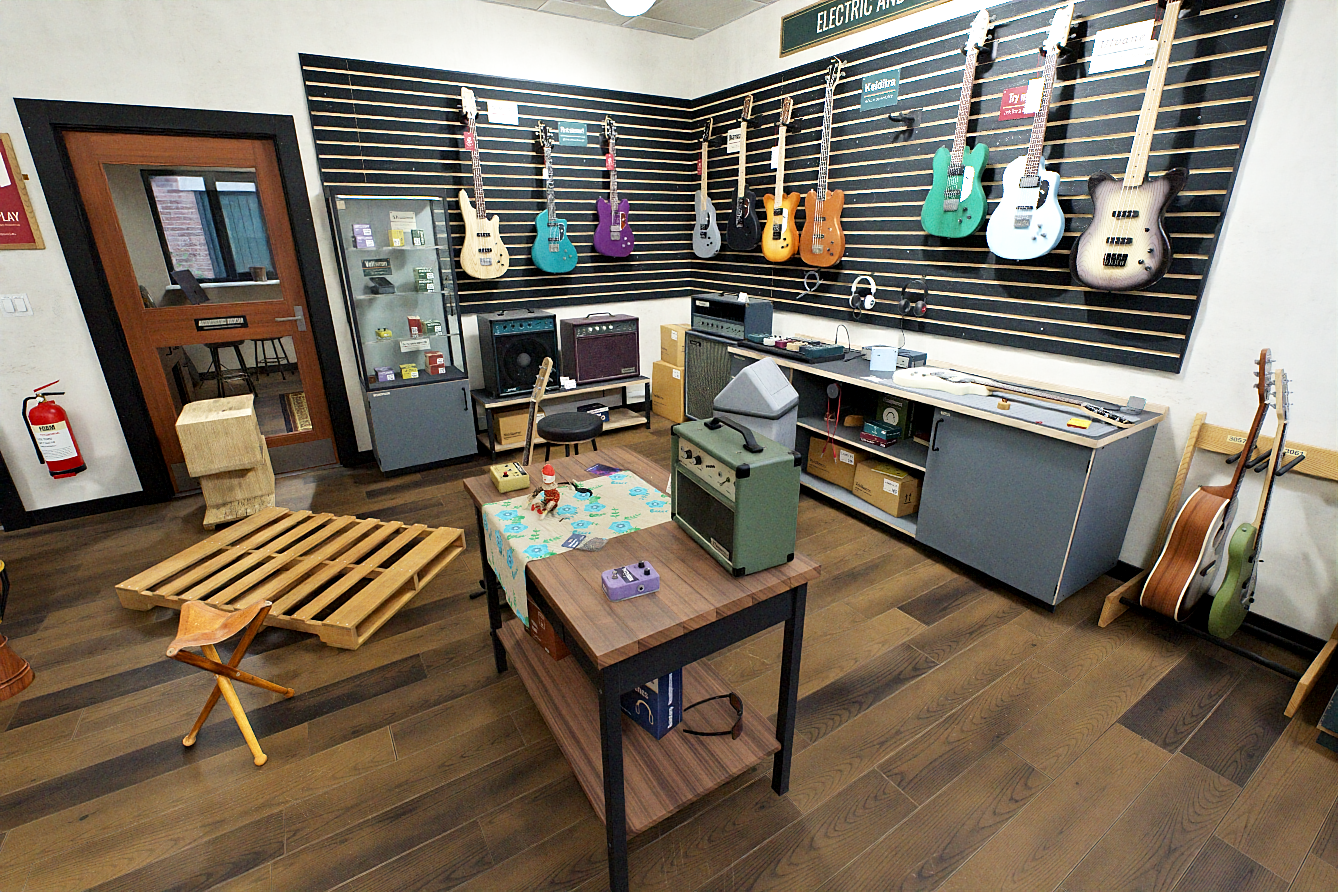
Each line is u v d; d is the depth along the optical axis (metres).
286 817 1.606
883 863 1.481
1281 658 2.161
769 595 1.338
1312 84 1.891
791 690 1.536
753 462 1.257
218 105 3.147
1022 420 2.319
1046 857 1.487
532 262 4.291
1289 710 1.895
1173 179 2.137
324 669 2.158
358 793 1.677
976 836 1.543
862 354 3.346
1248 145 2.048
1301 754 1.762
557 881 1.446
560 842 1.540
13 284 2.924
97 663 2.185
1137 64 2.248
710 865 1.481
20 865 1.472
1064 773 1.719
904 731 1.874
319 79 3.331
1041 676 2.096
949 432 2.613
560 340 4.603
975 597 2.552
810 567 1.398
